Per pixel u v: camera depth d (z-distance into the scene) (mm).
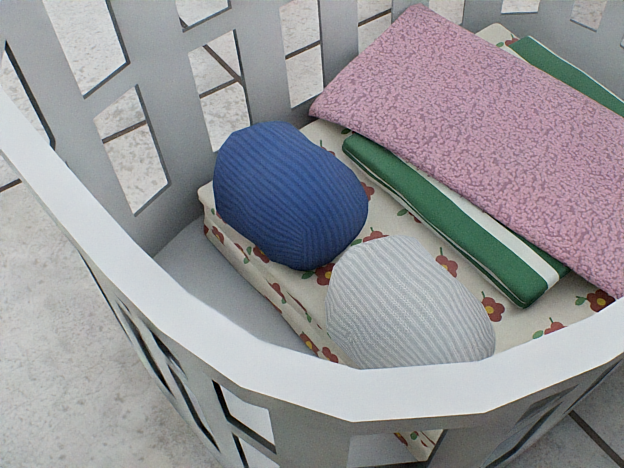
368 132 605
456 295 482
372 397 271
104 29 781
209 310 289
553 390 284
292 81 746
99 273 307
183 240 632
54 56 481
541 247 552
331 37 645
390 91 627
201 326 285
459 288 488
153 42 541
